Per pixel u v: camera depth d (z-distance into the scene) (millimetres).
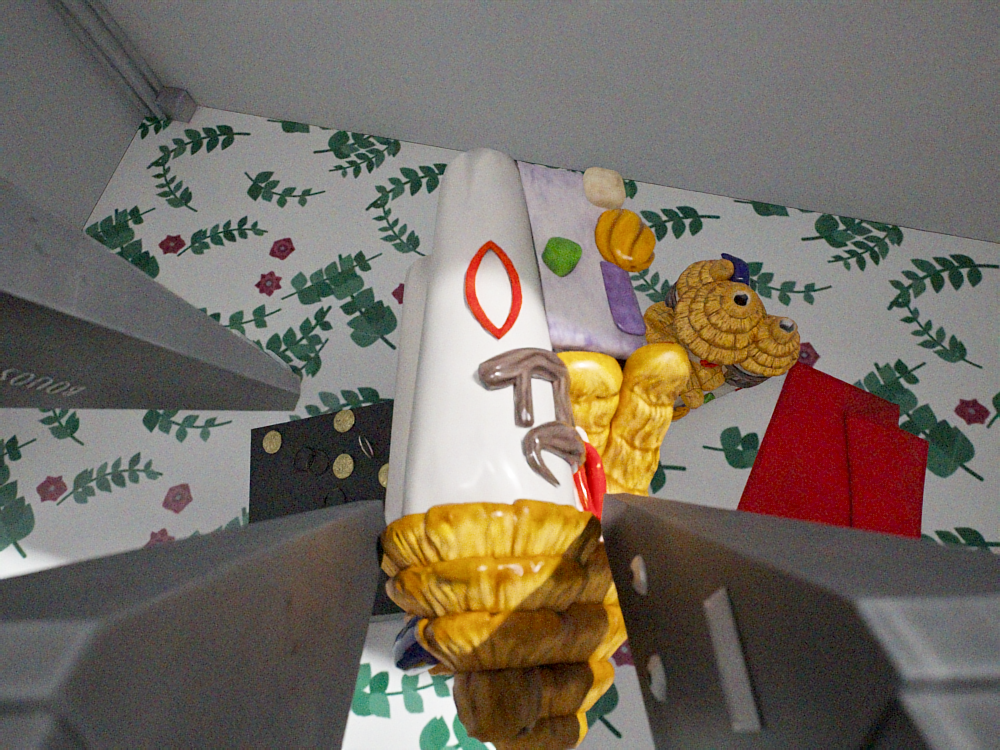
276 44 547
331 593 86
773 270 560
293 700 70
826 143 495
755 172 548
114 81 619
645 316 468
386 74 548
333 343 558
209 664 50
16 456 536
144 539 503
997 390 508
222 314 575
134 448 532
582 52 470
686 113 502
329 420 429
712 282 405
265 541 69
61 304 87
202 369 113
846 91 443
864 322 536
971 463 488
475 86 534
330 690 84
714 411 515
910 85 425
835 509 480
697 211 587
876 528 464
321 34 521
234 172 635
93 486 522
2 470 532
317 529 81
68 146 582
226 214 617
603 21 439
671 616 75
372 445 412
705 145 532
